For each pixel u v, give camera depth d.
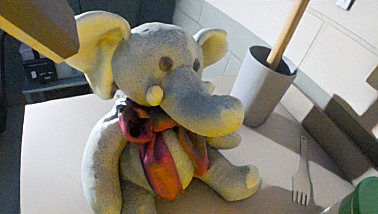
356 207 0.153
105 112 0.337
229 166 0.265
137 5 1.318
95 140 0.195
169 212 0.240
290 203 0.279
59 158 0.256
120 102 0.220
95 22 0.137
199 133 0.150
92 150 0.191
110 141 0.198
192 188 0.272
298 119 0.433
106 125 0.201
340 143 0.347
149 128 0.186
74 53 0.061
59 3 0.053
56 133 0.283
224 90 0.458
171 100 0.161
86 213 0.215
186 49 0.169
